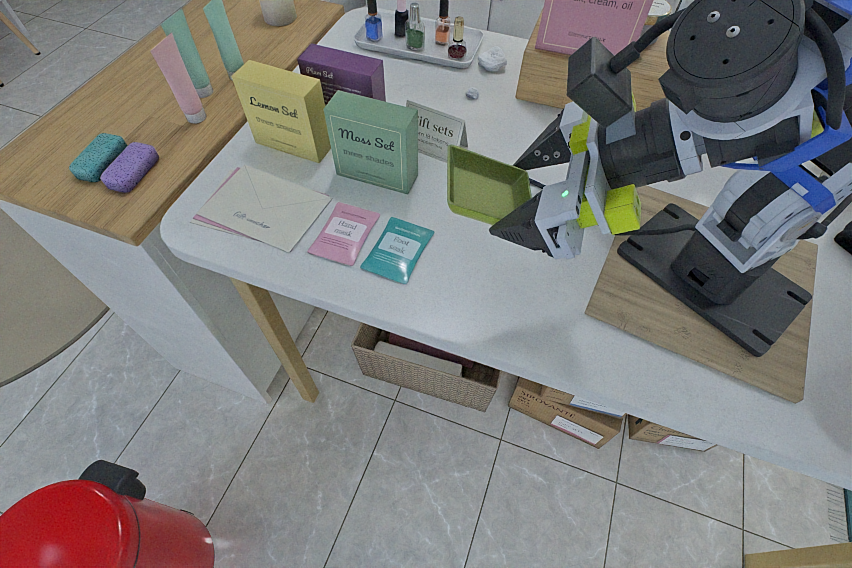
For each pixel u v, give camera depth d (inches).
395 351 51.43
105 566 29.44
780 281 23.92
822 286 24.95
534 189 28.53
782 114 10.71
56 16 93.33
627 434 50.05
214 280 35.53
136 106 32.96
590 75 11.97
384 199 27.95
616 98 12.35
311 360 54.22
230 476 47.32
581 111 16.71
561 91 31.63
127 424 50.01
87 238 29.92
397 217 27.20
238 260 25.42
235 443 49.07
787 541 44.76
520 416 50.97
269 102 26.93
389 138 25.06
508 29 81.24
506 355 22.58
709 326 22.91
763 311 22.95
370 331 51.92
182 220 26.89
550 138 17.26
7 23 80.63
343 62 27.32
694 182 29.01
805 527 45.43
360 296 24.28
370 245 26.07
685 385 21.86
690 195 28.41
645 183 14.42
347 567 43.19
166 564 34.90
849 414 21.21
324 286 24.58
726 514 45.96
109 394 51.76
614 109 12.64
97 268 34.17
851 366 22.48
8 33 89.88
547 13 28.47
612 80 12.41
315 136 28.00
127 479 33.21
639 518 45.68
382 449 48.92
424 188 28.47
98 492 31.80
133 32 90.57
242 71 26.73
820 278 25.23
